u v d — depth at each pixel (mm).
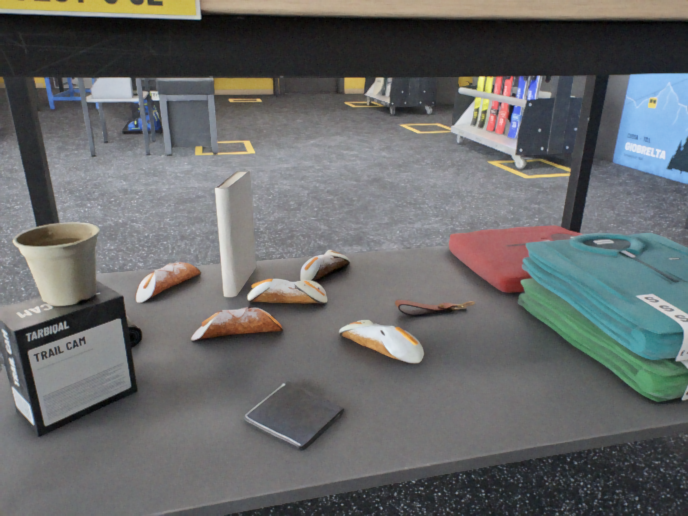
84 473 633
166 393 774
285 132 4670
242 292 1083
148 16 380
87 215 2433
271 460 653
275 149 3945
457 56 471
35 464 646
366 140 4342
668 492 976
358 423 717
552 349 895
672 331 728
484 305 1041
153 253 2015
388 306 1033
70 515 579
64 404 701
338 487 628
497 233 1298
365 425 713
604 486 985
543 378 818
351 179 3121
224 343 901
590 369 843
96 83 3504
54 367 679
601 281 854
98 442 681
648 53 514
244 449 670
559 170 3384
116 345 733
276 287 1019
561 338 929
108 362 731
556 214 2523
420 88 5724
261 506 611
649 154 3308
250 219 1137
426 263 1235
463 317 995
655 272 887
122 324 732
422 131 4799
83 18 396
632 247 973
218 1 389
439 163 3552
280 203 2648
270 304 1035
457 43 467
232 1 391
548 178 3185
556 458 1048
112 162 3461
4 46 391
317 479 626
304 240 2163
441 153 3868
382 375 820
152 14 380
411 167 3433
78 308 686
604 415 740
